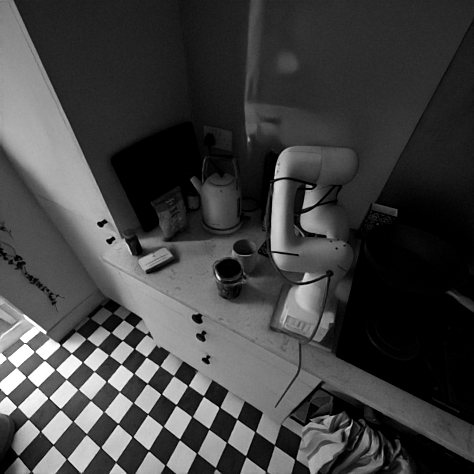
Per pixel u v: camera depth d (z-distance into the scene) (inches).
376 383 22.16
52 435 46.45
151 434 46.72
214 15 29.68
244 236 36.87
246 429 47.43
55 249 51.17
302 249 18.66
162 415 48.95
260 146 37.62
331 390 25.32
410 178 30.31
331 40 25.79
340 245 18.79
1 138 34.97
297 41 27.27
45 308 53.94
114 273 49.31
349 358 23.47
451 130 25.63
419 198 31.23
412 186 30.76
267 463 43.84
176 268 32.05
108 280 55.14
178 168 40.24
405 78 24.80
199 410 49.64
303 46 27.28
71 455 44.36
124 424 47.81
